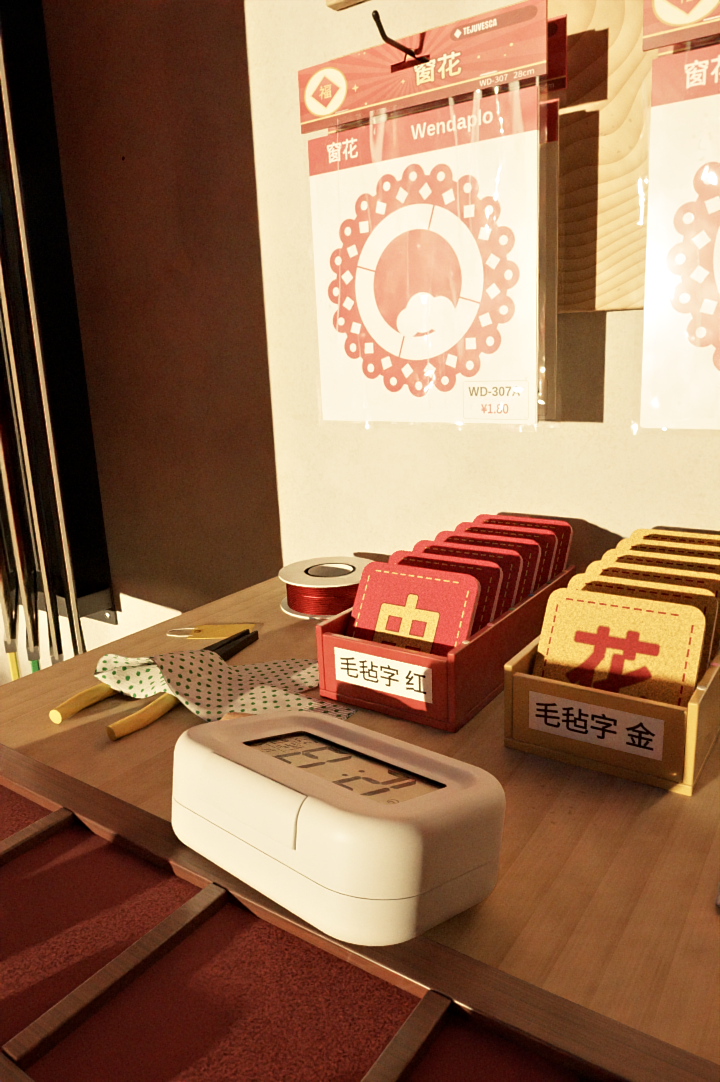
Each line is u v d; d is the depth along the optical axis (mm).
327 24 641
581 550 619
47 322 942
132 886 310
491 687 476
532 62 478
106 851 333
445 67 510
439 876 261
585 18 515
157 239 809
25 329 972
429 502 691
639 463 577
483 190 515
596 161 532
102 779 408
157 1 738
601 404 583
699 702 358
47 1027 236
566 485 614
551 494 623
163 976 263
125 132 801
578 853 332
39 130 872
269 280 737
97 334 899
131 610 982
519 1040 229
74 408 950
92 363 916
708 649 410
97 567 997
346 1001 250
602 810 361
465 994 243
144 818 345
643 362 482
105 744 445
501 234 515
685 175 444
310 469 761
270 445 784
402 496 706
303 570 679
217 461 833
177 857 317
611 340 568
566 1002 238
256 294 750
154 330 843
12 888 311
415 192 543
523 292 515
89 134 833
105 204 843
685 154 441
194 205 770
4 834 347
